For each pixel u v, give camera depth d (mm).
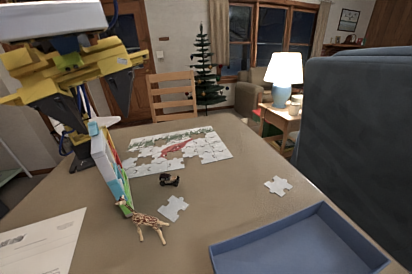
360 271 188
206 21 2330
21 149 1333
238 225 285
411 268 451
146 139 637
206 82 2370
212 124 745
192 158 501
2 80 1029
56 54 143
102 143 241
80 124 184
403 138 391
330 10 2636
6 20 87
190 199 351
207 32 2419
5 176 1251
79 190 382
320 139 744
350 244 218
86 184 404
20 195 1220
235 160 477
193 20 2282
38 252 234
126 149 576
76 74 169
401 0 2333
